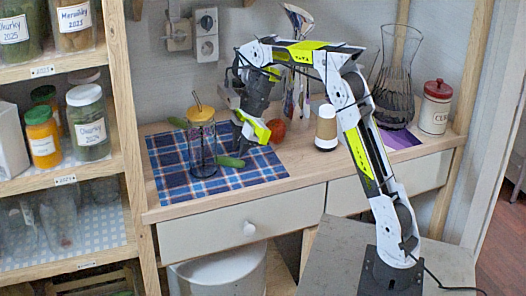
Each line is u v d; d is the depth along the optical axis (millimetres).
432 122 1225
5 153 871
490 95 1150
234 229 1094
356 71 870
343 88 832
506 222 2246
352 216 1822
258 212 1097
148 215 984
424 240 1021
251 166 1129
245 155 1171
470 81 1174
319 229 1063
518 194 2447
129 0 1143
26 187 901
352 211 1218
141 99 1280
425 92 1224
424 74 1428
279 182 1077
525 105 2300
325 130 1154
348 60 873
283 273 1520
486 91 1163
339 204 1187
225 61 1321
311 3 1333
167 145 1214
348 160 1152
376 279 902
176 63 1270
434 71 1376
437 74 1364
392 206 832
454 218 1373
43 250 1061
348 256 987
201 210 1029
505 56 1074
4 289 1090
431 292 889
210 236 1077
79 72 1016
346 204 1197
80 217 1170
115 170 962
